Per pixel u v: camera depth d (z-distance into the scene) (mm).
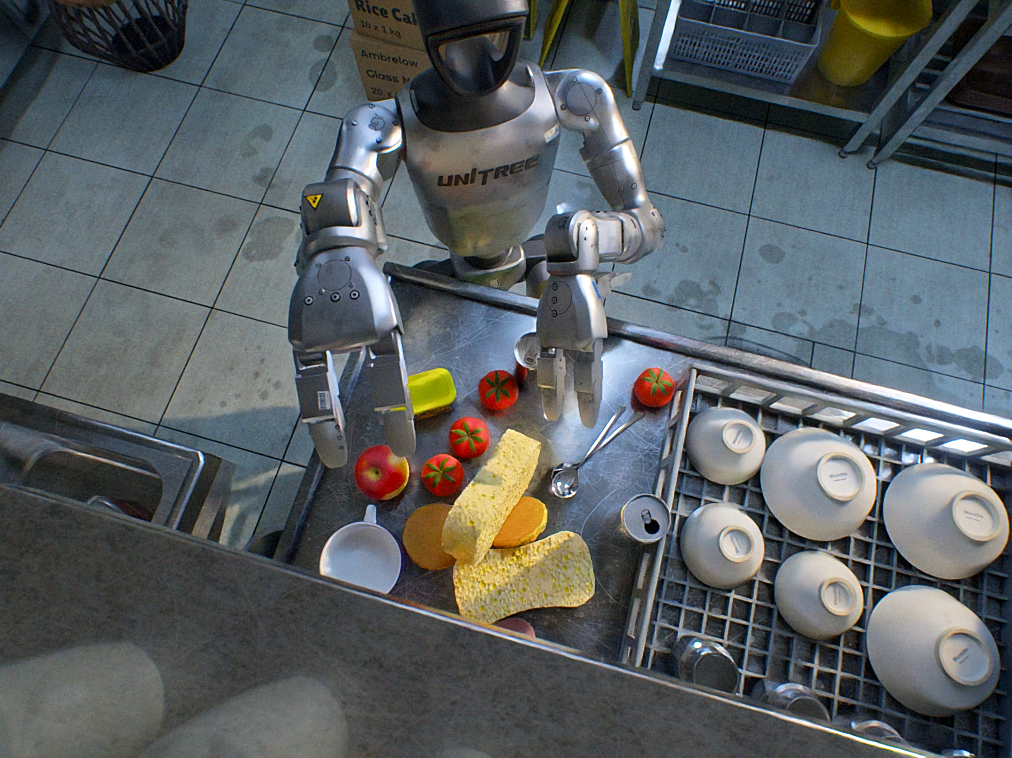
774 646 777
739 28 1856
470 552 689
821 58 1876
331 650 331
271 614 336
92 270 1905
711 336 1850
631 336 891
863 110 1857
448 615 344
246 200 1984
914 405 856
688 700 325
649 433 859
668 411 866
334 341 448
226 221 1959
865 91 1878
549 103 736
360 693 325
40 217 1960
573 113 743
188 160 2027
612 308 1875
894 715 754
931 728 740
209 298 1879
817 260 1929
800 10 1973
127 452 855
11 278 1895
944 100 1845
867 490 770
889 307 1882
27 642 331
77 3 1831
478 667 329
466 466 844
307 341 448
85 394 1786
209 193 1990
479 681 327
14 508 353
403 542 790
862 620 783
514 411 868
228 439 1748
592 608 790
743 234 1955
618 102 2106
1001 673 765
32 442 951
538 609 790
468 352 894
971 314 1876
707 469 815
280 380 1802
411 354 892
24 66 2138
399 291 922
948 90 1686
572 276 653
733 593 785
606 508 828
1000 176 2025
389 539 801
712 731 320
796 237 1953
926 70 1888
